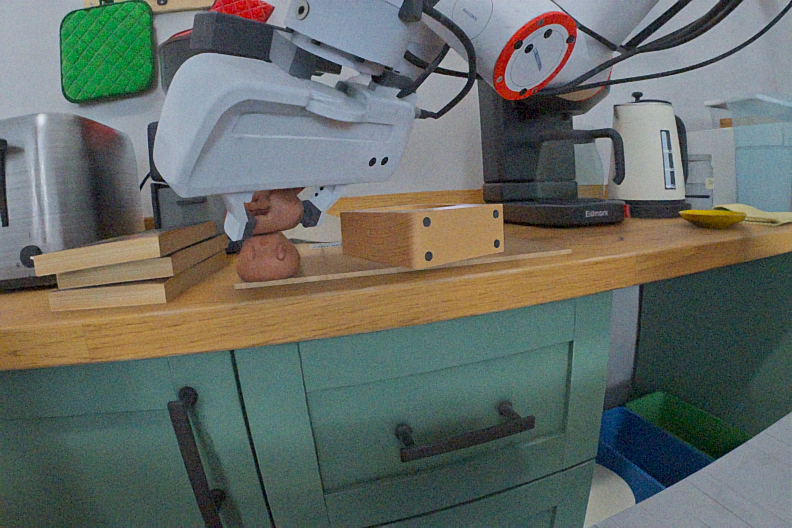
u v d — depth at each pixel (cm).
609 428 93.9
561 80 32.7
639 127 65.8
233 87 18.0
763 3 110.2
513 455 38.1
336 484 34.1
